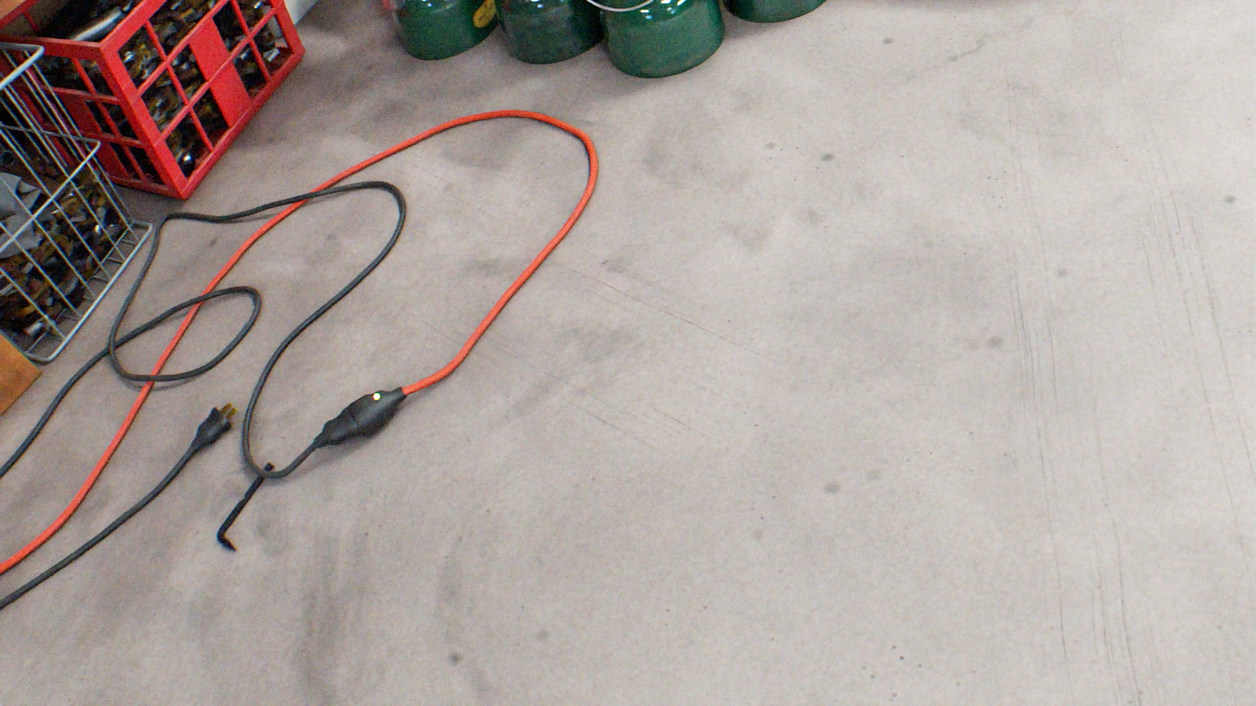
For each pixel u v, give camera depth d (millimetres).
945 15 1494
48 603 820
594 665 835
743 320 1118
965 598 891
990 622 874
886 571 910
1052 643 858
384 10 1570
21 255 1017
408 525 925
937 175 1268
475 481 967
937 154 1294
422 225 1224
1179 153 1284
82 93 1156
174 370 1045
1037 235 1196
